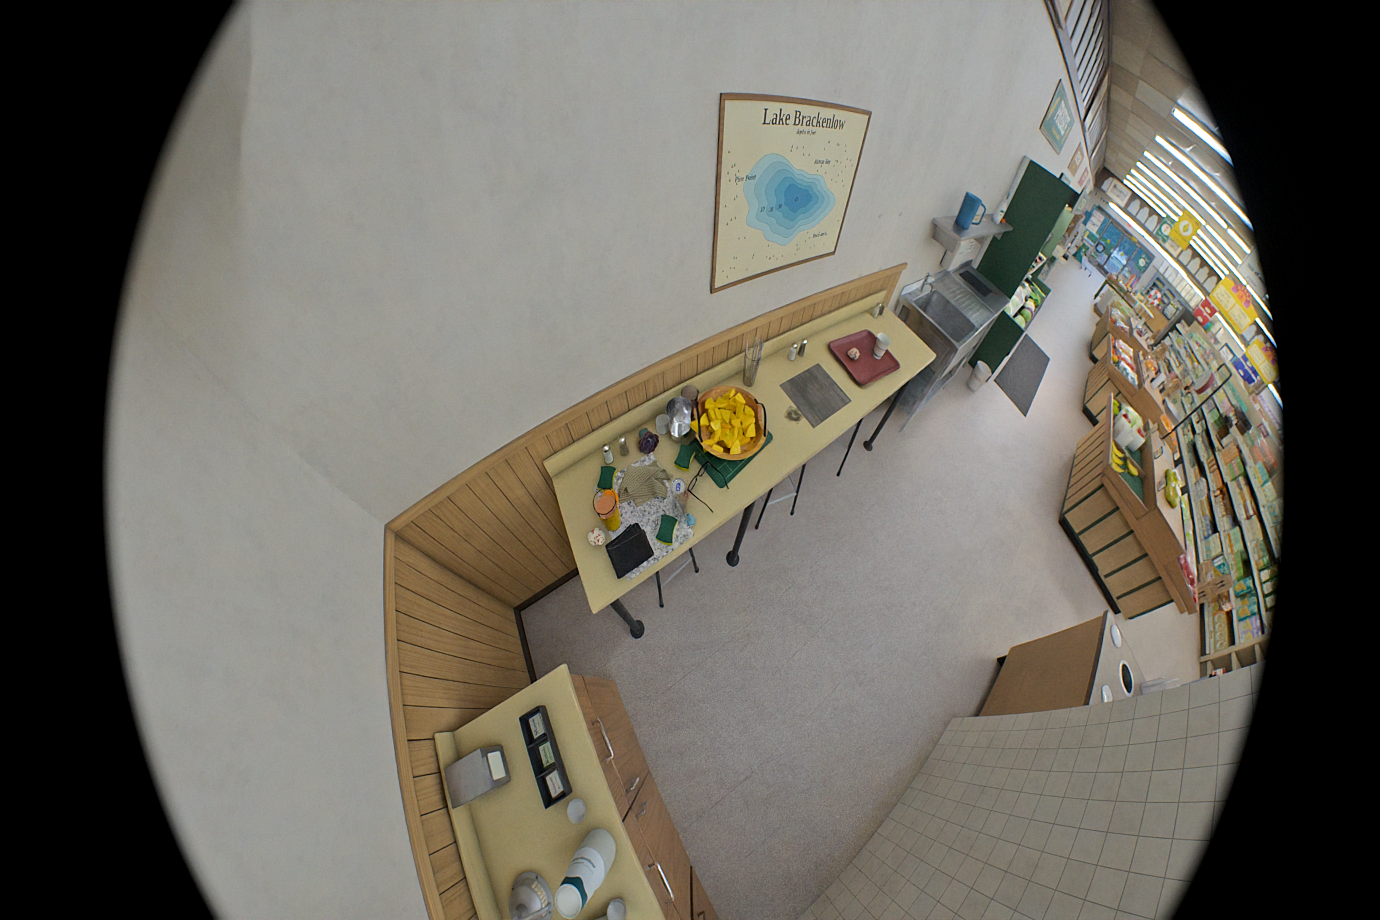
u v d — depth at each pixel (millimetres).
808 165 946
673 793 1414
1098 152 3721
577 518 1155
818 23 600
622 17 445
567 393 1055
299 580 451
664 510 1176
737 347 1430
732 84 653
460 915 460
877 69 766
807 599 1912
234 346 304
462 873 546
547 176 598
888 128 977
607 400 1183
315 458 574
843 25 621
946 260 2074
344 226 384
